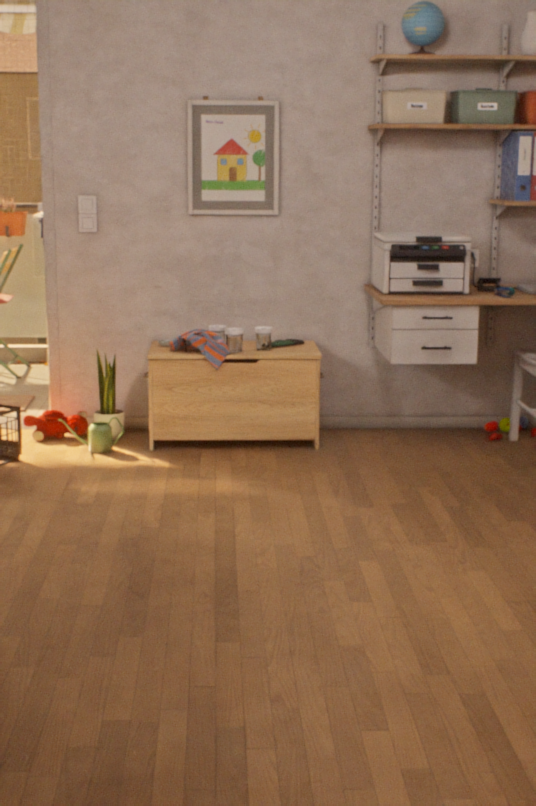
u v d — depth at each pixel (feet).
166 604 11.432
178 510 14.457
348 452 17.332
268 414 17.325
